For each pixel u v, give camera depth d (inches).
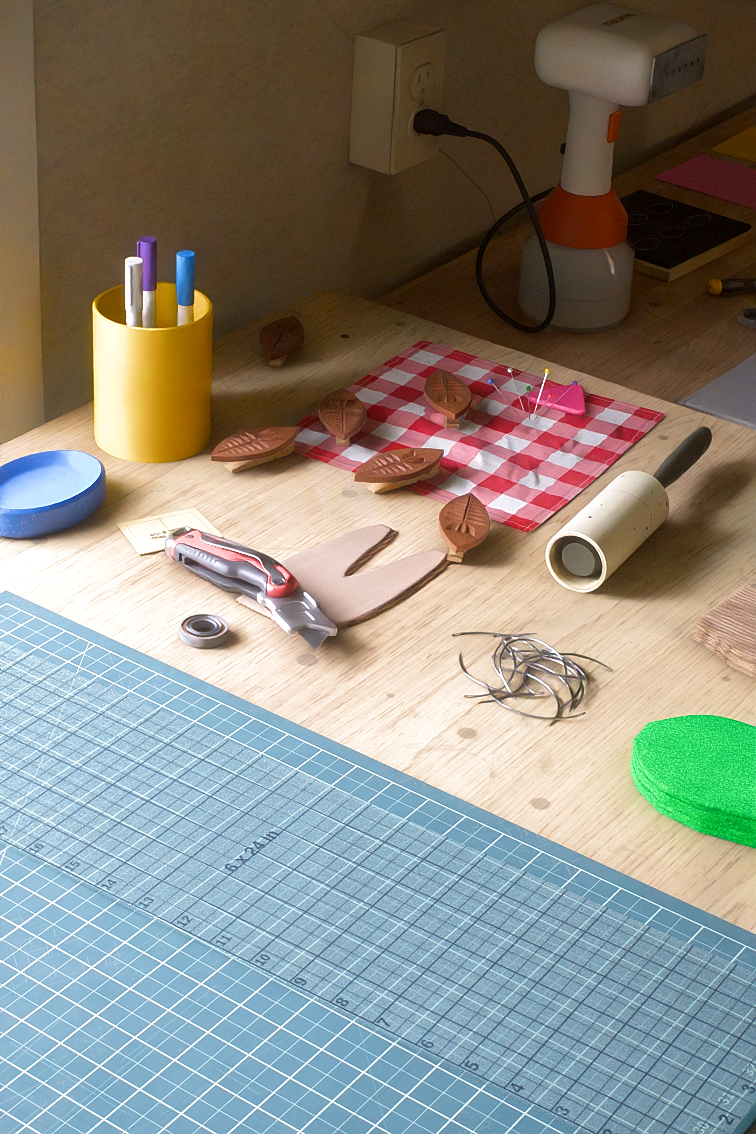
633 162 95.10
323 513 61.22
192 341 61.89
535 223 75.13
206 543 57.66
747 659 54.96
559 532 57.83
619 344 76.82
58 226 65.71
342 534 60.25
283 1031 42.99
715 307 80.06
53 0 62.30
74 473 61.11
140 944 44.99
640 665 55.31
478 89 82.65
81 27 63.62
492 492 62.69
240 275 74.14
